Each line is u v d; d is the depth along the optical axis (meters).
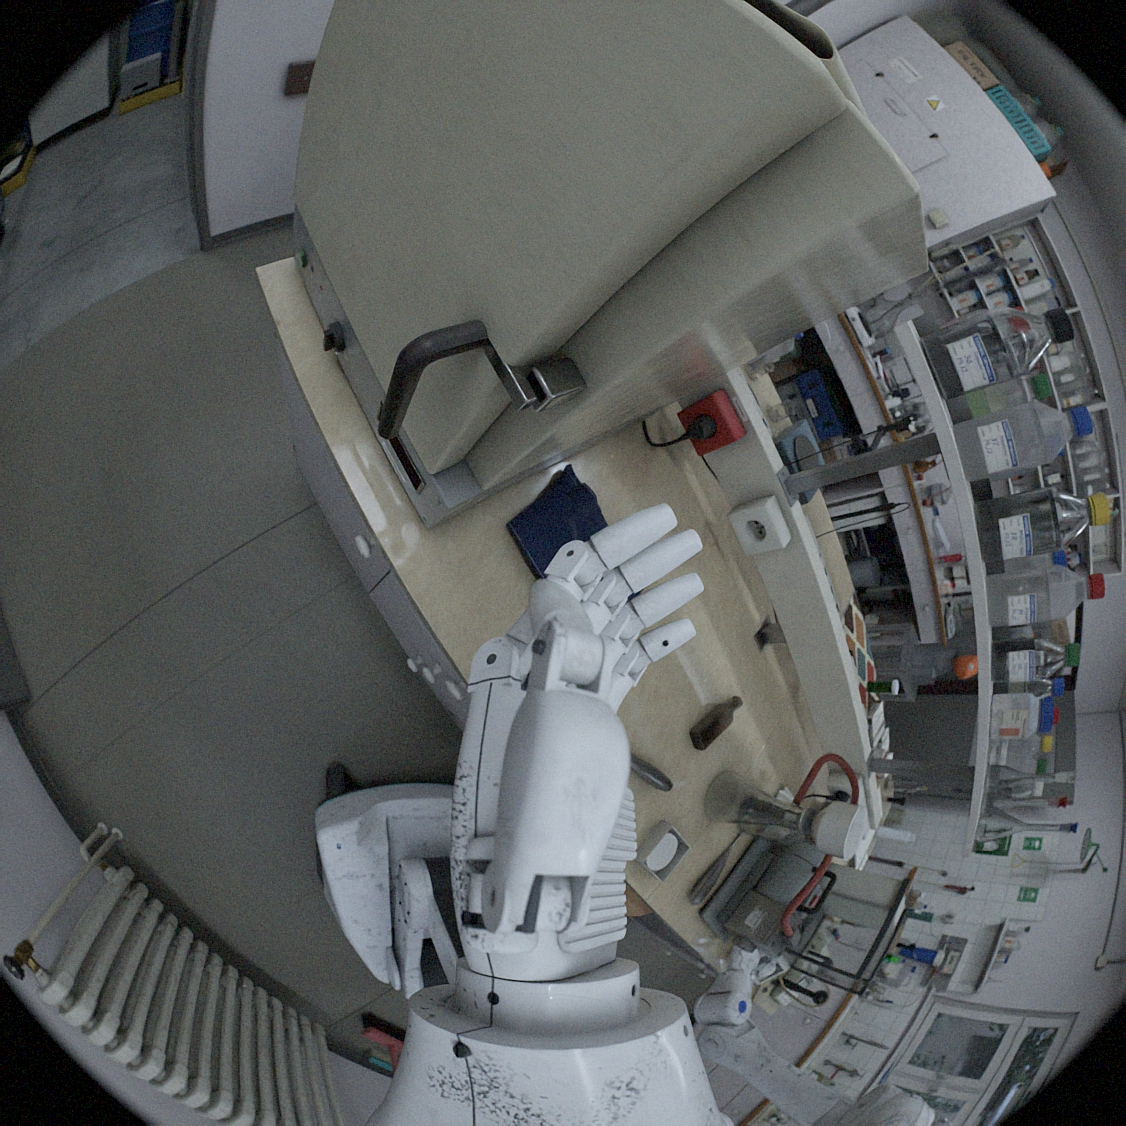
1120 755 1.026
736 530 0.649
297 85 0.472
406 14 0.078
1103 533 1.276
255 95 0.421
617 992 0.068
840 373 1.942
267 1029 0.436
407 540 0.453
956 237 1.079
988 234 1.066
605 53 0.069
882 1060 0.725
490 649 0.127
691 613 0.680
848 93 0.080
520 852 0.058
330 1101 0.298
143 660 0.730
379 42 0.100
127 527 0.739
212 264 0.879
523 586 0.524
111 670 0.661
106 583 0.684
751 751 0.731
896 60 0.532
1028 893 1.012
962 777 0.516
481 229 0.156
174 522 0.831
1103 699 1.425
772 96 0.056
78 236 0.464
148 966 0.287
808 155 0.083
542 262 0.146
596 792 0.062
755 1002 0.695
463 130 0.123
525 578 0.527
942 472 2.228
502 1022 0.058
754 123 0.067
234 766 0.831
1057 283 0.920
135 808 0.609
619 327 0.187
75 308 0.549
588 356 0.211
